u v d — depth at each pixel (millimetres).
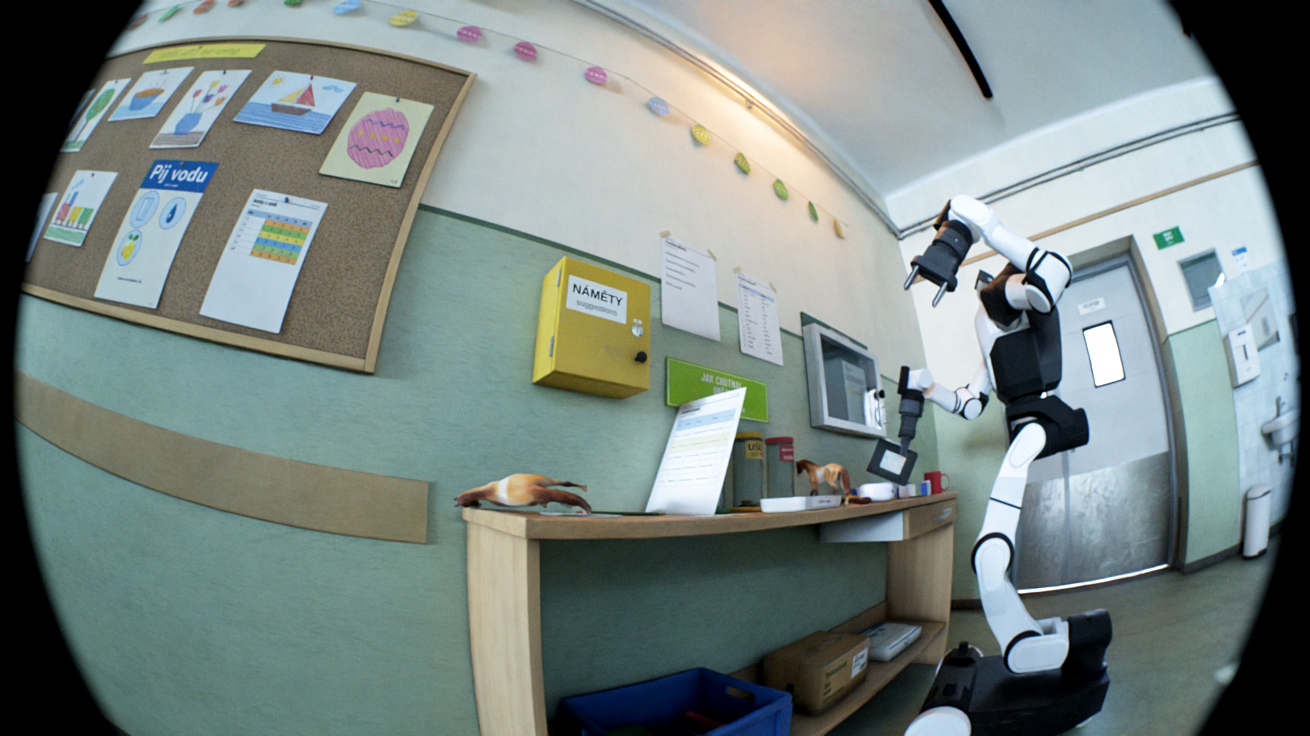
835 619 1372
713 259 1323
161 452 351
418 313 759
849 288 1938
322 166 629
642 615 917
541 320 901
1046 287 589
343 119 664
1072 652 567
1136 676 388
